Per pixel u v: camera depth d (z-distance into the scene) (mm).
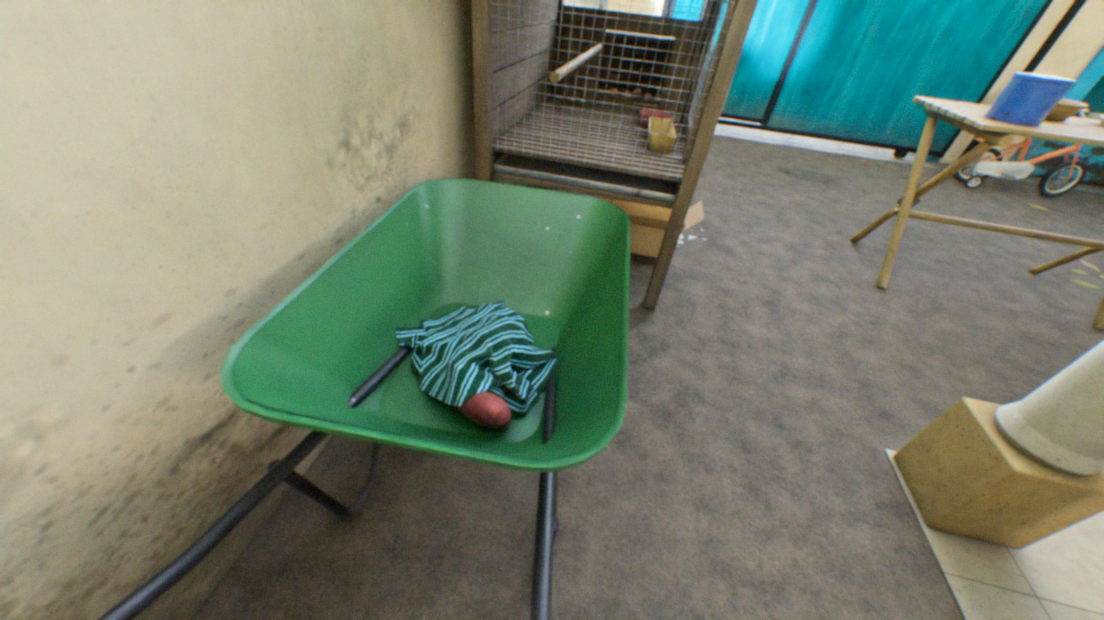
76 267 503
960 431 1027
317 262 913
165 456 668
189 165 605
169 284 615
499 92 1478
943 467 1051
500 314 888
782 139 4152
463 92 1439
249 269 745
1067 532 1085
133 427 610
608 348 731
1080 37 3245
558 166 1644
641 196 1472
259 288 776
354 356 819
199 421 714
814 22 3461
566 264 1130
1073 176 3813
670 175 1408
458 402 751
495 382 800
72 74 462
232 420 782
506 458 510
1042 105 1506
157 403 636
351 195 976
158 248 589
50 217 471
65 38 451
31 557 523
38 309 478
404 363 924
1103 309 1876
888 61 3504
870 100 3697
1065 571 1004
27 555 519
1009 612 922
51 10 436
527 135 1639
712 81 1176
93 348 539
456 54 1329
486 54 1256
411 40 1074
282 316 686
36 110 441
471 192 1181
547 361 960
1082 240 1906
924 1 3234
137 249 564
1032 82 1494
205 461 744
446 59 1273
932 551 1018
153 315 602
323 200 889
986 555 1018
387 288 941
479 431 803
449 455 514
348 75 880
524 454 673
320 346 747
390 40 991
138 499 640
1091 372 815
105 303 541
